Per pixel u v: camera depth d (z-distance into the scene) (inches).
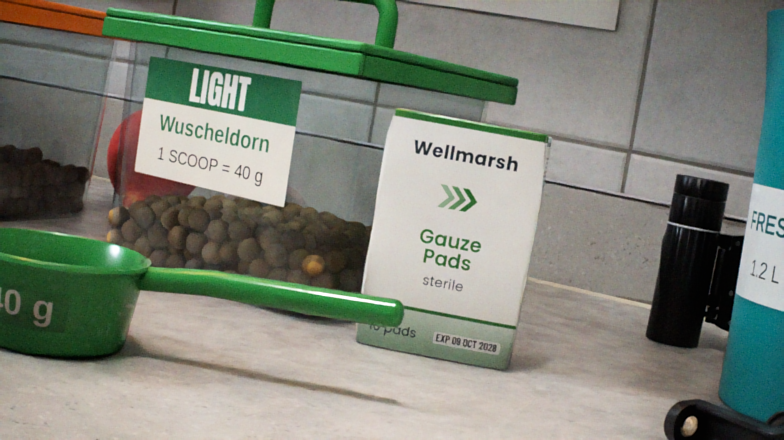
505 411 18.78
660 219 32.85
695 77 33.16
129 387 16.36
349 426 16.45
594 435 18.18
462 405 18.71
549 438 17.58
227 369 18.36
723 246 27.67
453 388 19.74
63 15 27.87
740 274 21.89
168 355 18.55
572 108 34.69
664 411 20.58
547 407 19.50
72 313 16.99
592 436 18.10
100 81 41.85
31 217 29.82
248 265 23.86
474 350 21.67
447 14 36.29
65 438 13.69
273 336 21.28
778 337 20.54
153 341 19.27
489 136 21.36
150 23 24.22
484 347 21.65
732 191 32.77
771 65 22.09
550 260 34.20
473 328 21.64
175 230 24.48
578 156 34.63
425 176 21.53
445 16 36.32
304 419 16.40
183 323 21.00
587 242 33.73
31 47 43.23
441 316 21.68
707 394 22.60
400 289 21.73
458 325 21.66
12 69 43.63
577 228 33.85
